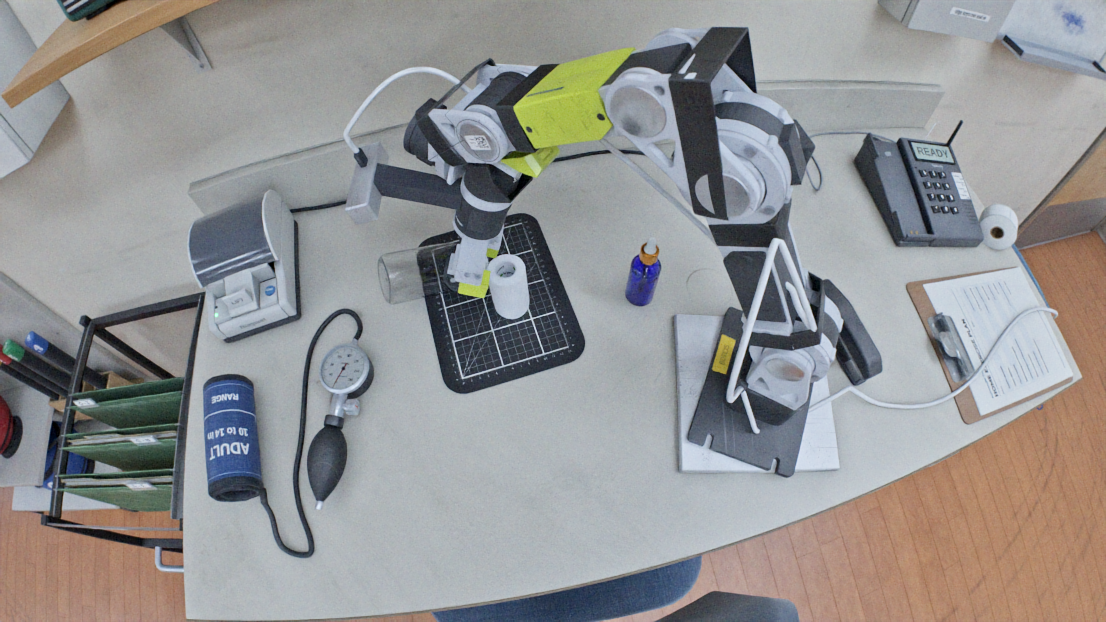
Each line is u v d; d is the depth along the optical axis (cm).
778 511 47.6
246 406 50.2
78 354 70.0
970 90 73.8
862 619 97.9
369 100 40.0
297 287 61.6
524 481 50.4
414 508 49.0
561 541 47.2
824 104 71.9
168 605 100.7
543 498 49.5
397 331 59.6
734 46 25.1
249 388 52.1
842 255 63.9
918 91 70.7
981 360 54.3
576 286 62.2
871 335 57.5
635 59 30.0
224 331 56.2
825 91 69.3
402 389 55.8
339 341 59.1
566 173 72.1
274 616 42.6
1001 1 46.7
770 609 35.3
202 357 58.3
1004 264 62.9
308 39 49.3
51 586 97.4
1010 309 58.2
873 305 59.7
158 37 41.5
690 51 28.3
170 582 104.2
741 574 107.2
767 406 47.4
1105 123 86.3
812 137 76.6
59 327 75.9
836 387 54.2
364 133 63.6
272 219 57.8
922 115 76.6
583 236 66.1
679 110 26.0
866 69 68.2
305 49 50.3
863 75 69.3
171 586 103.6
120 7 26.9
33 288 66.2
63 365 75.8
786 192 28.2
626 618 103.6
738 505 48.2
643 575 69.9
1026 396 51.1
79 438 61.6
